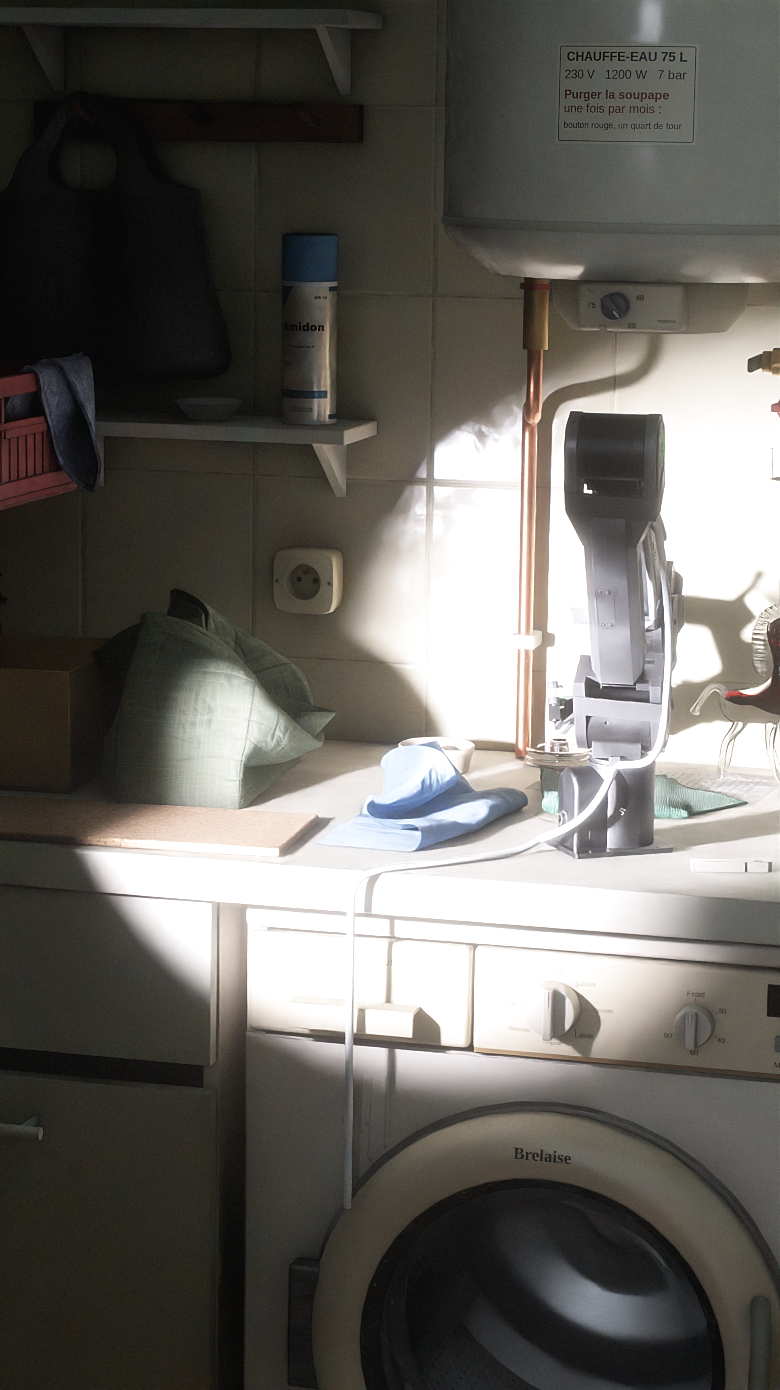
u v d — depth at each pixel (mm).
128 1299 3096
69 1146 3086
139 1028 3047
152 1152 3064
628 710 2998
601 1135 2925
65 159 3548
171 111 3493
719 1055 2912
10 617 3654
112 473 3593
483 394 3469
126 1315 3099
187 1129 3051
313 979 3002
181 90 3501
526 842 3077
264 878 2976
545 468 3464
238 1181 3135
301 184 3483
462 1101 2988
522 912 2917
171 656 3242
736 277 2996
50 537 3625
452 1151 2952
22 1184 3105
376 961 2983
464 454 3485
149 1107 3057
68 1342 3120
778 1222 2928
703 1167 2941
